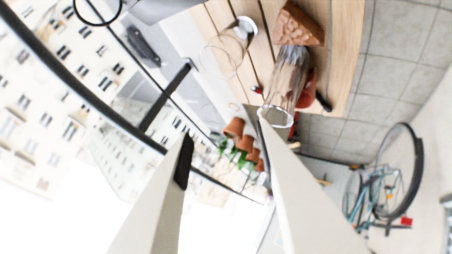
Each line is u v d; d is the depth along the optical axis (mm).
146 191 57
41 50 188
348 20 232
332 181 2042
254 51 413
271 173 62
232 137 896
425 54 537
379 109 1106
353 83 1069
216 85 684
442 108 539
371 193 985
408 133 631
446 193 378
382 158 1491
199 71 645
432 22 385
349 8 212
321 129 1792
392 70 783
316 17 262
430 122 670
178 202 63
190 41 509
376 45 733
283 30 260
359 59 885
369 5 574
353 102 1219
